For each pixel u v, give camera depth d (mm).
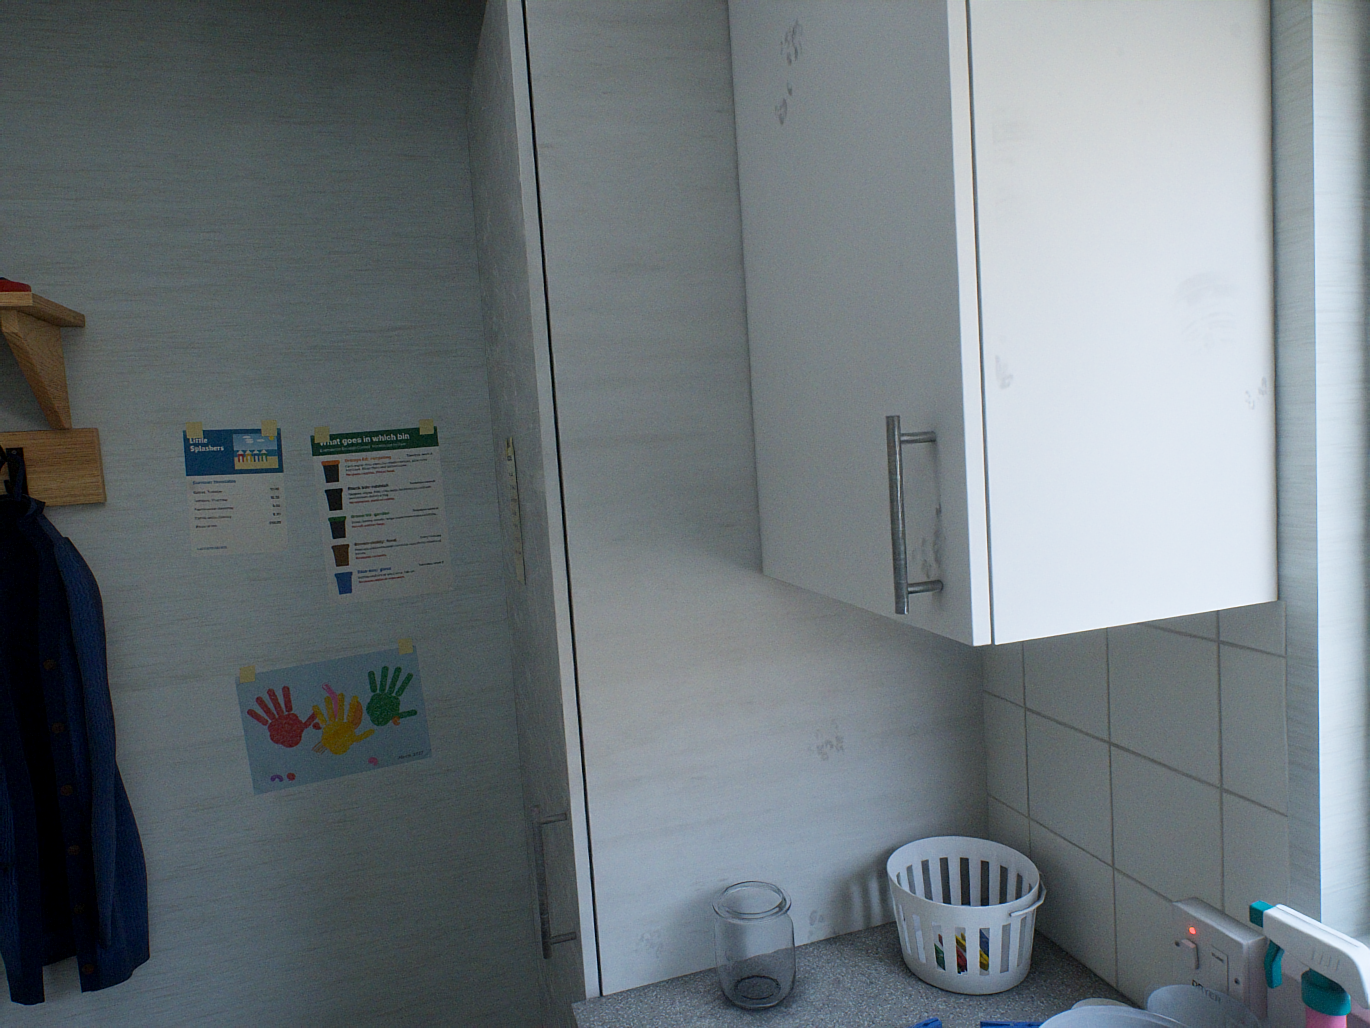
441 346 1618
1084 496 769
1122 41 754
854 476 915
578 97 1075
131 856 1470
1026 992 1100
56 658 1378
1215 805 931
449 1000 1690
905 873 1235
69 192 1431
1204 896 955
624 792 1143
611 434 1111
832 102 890
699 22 1115
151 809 1517
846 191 879
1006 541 747
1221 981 903
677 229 1122
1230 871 921
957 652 1283
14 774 1376
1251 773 888
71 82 1424
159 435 1489
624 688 1135
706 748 1174
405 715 1635
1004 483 743
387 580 1612
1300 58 781
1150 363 782
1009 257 732
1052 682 1156
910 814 1274
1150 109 767
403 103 1575
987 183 722
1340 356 801
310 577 1573
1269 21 801
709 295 1139
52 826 1460
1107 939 1102
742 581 1176
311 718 1586
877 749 1252
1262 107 804
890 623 1247
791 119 980
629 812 1146
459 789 1673
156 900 1528
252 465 1534
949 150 716
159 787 1519
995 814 1298
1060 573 766
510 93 1079
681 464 1141
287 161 1524
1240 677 890
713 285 1140
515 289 1187
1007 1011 1067
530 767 1529
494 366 1514
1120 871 1071
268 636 1558
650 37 1098
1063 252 748
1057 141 740
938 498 774
